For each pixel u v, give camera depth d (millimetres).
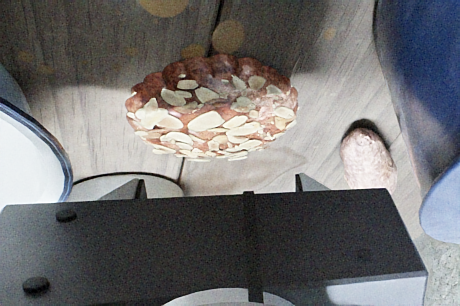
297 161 430
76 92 293
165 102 300
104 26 258
